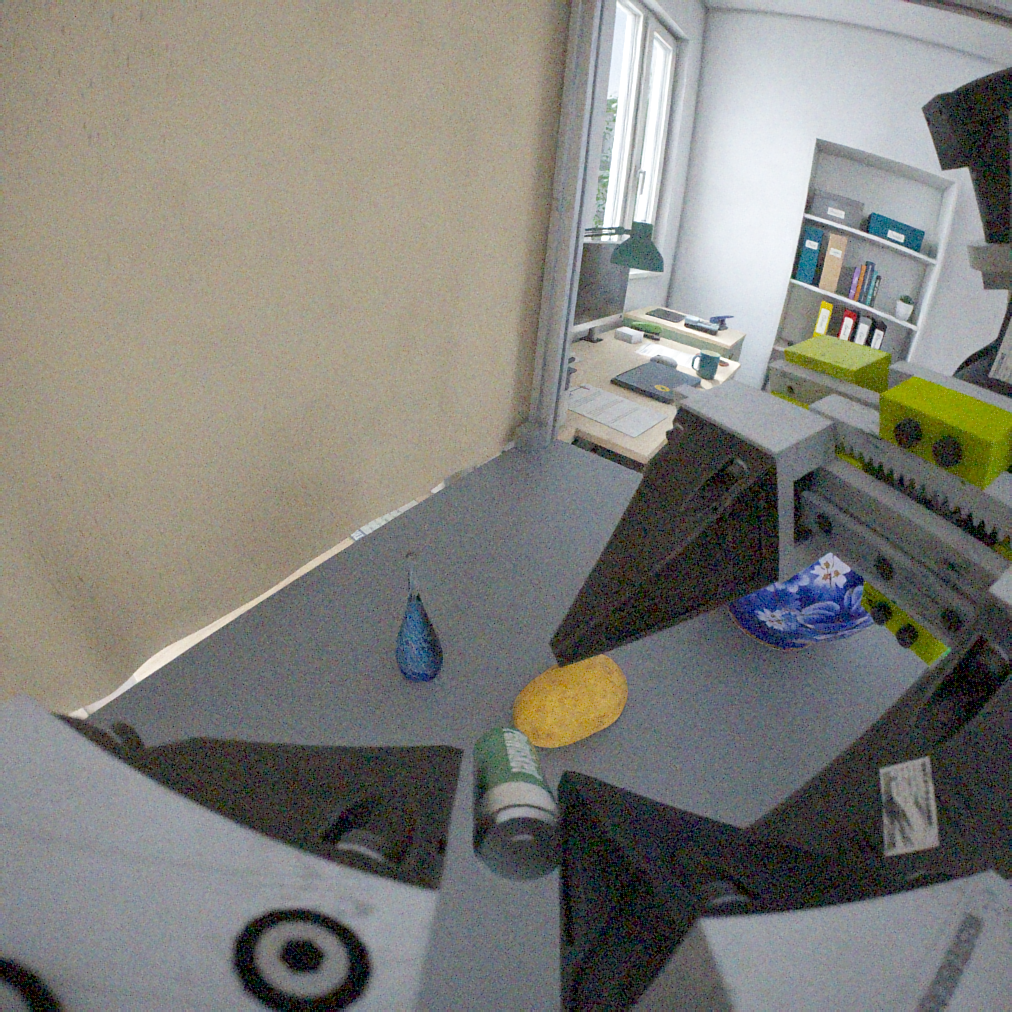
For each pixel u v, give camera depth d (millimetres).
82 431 276
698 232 2479
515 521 651
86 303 241
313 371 450
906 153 1529
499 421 758
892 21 1105
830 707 421
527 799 64
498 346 676
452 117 422
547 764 375
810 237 1885
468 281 580
